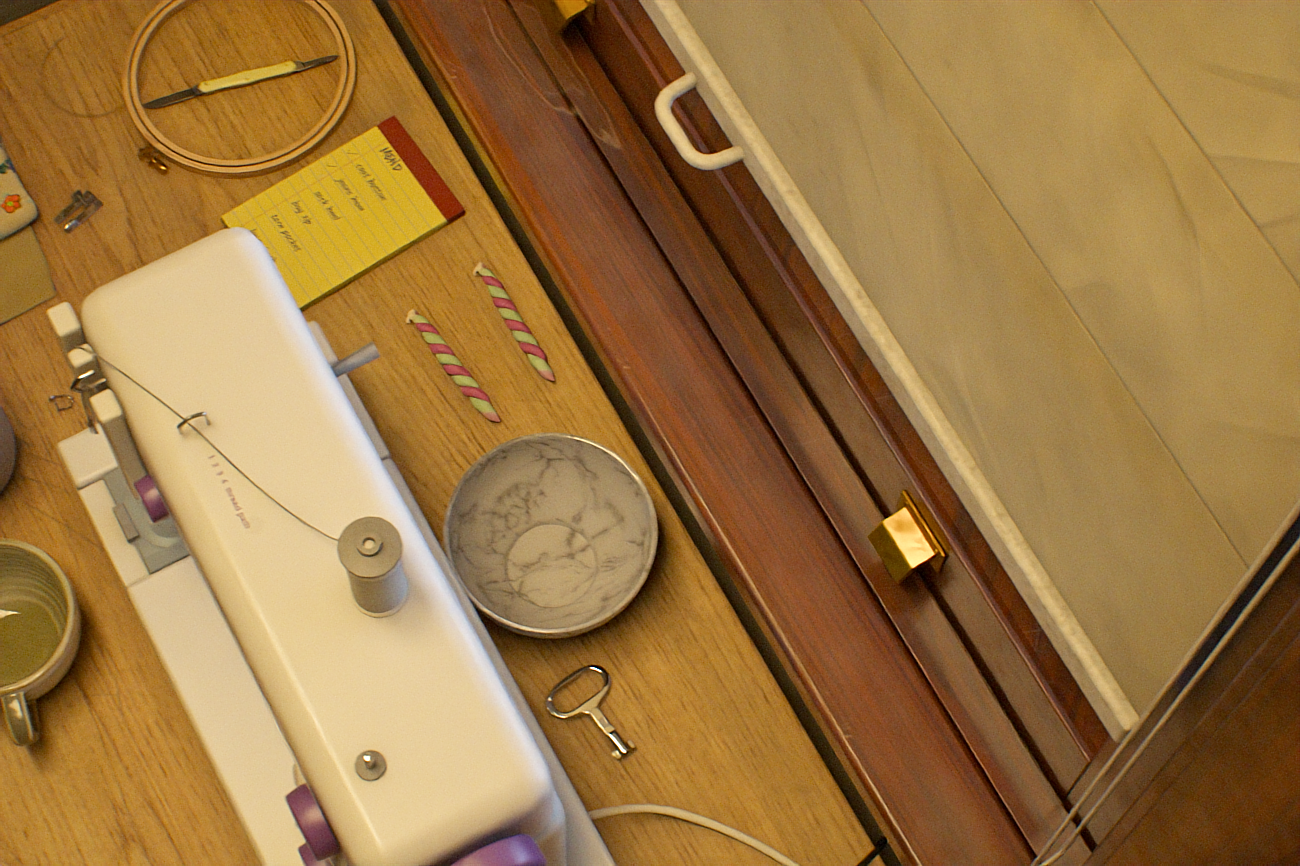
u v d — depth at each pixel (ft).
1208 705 3.476
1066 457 3.384
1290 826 2.975
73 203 5.325
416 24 4.883
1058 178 3.004
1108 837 3.880
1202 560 3.114
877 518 4.487
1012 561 3.699
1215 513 3.023
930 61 3.203
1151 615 3.357
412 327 5.243
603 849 4.517
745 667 4.963
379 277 5.289
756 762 4.882
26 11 7.156
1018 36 2.923
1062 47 2.828
